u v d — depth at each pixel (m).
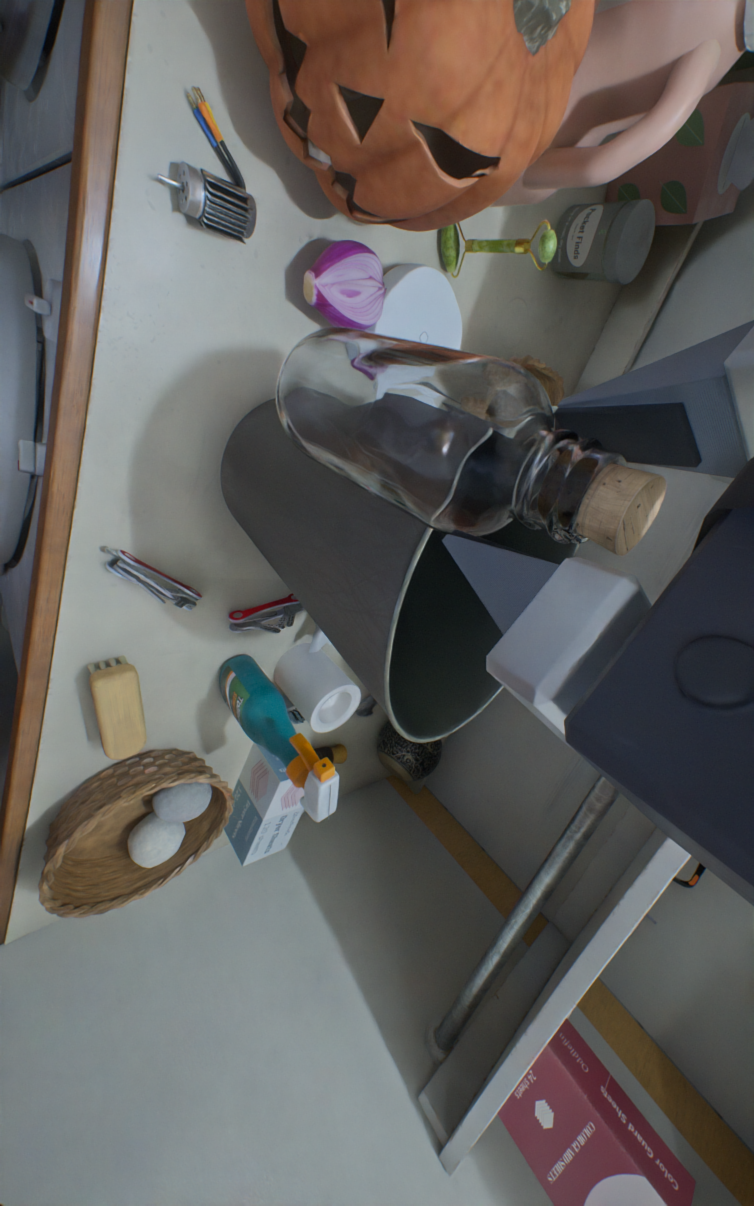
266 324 0.408
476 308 0.558
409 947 0.711
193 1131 0.476
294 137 0.306
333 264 0.372
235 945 0.629
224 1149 0.473
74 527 0.384
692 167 0.537
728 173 0.557
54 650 0.422
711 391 0.070
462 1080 0.575
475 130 0.265
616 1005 0.754
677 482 0.721
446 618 0.455
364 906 0.744
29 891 0.535
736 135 0.532
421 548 0.234
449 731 0.380
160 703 0.528
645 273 0.714
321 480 0.309
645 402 0.081
